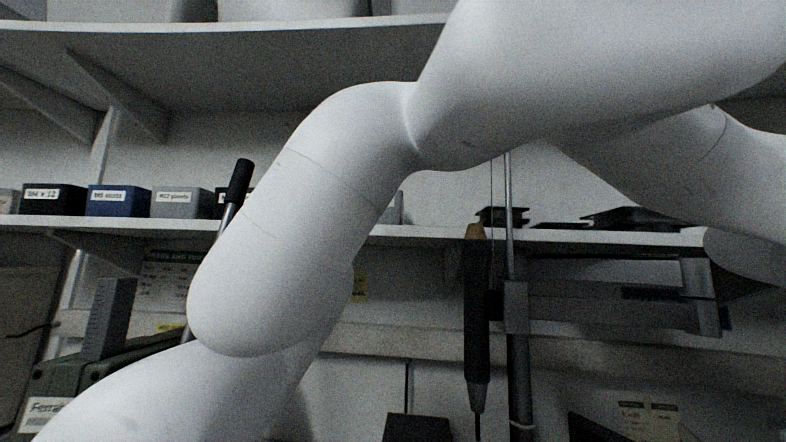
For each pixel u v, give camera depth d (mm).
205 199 589
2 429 709
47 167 837
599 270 475
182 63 625
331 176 172
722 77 149
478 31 128
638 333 624
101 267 771
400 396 648
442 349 617
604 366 583
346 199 176
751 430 583
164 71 655
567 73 128
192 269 745
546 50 126
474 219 697
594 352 589
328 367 673
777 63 156
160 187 575
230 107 791
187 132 815
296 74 640
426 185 722
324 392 665
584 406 611
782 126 667
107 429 144
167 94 745
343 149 173
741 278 563
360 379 662
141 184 801
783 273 273
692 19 138
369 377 661
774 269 277
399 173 207
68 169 830
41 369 311
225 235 178
